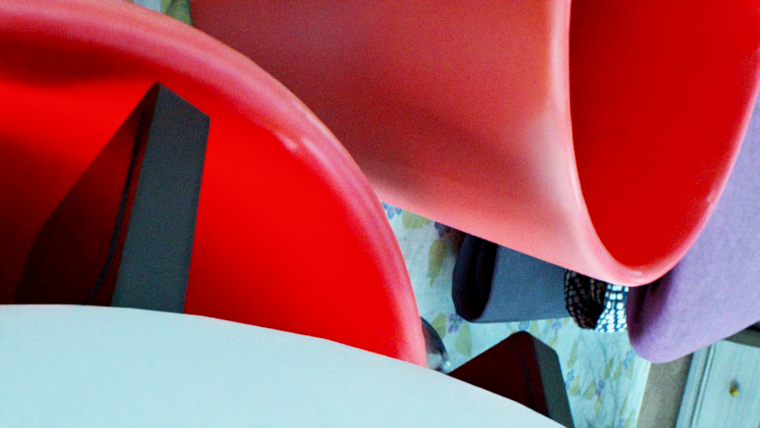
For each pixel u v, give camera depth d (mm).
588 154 187
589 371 409
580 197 117
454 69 115
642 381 484
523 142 113
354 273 85
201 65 57
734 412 2628
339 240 81
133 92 61
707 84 179
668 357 245
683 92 182
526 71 105
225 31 156
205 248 93
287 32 140
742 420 2615
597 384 423
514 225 133
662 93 184
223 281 97
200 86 59
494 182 125
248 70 61
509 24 104
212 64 58
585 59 193
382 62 125
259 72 62
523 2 101
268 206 80
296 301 93
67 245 51
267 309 97
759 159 239
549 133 109
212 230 89
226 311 102
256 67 62
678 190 174
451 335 286
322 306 92
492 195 128
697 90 180
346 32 128
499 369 74
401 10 117
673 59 183
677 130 181
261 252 89
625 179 180
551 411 68
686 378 2739
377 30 123
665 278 224
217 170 76
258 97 63
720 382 2642
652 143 182
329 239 81
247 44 152
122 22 52
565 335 370
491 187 126
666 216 170
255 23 147
